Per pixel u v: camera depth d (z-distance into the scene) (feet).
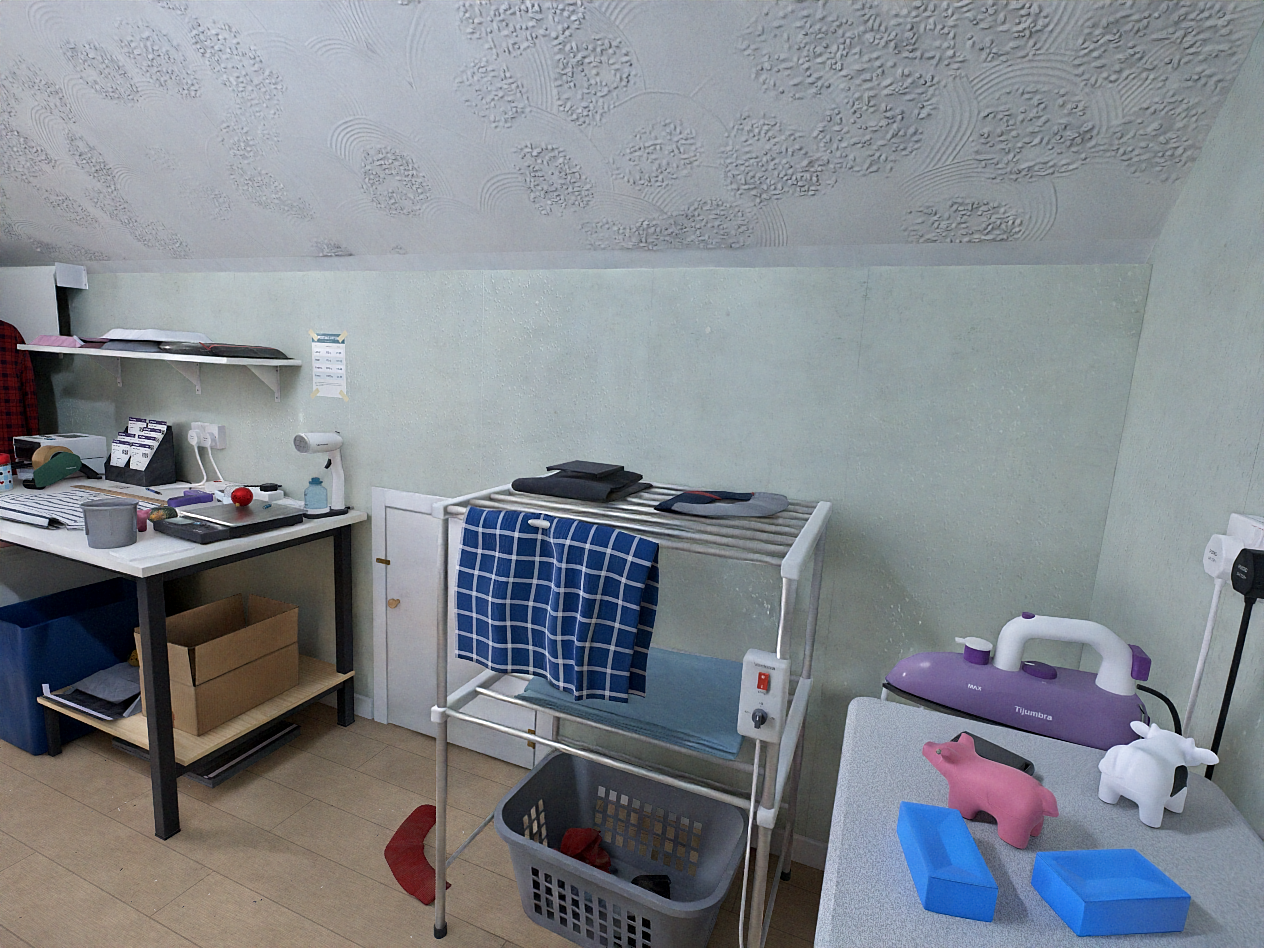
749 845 3.606
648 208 5.094
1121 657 2.502
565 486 4.504
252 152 5.883
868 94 3.917
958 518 4.785
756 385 5.239
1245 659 2.628
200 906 4.835
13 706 6.511
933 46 3.614
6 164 7.177
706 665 5.058
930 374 4.731
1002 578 4.723
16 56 5.775
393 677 7.203
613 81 4.330
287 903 4.903
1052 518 4.549
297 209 6.346
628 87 4.331
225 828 5.632
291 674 6.760
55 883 4.969
